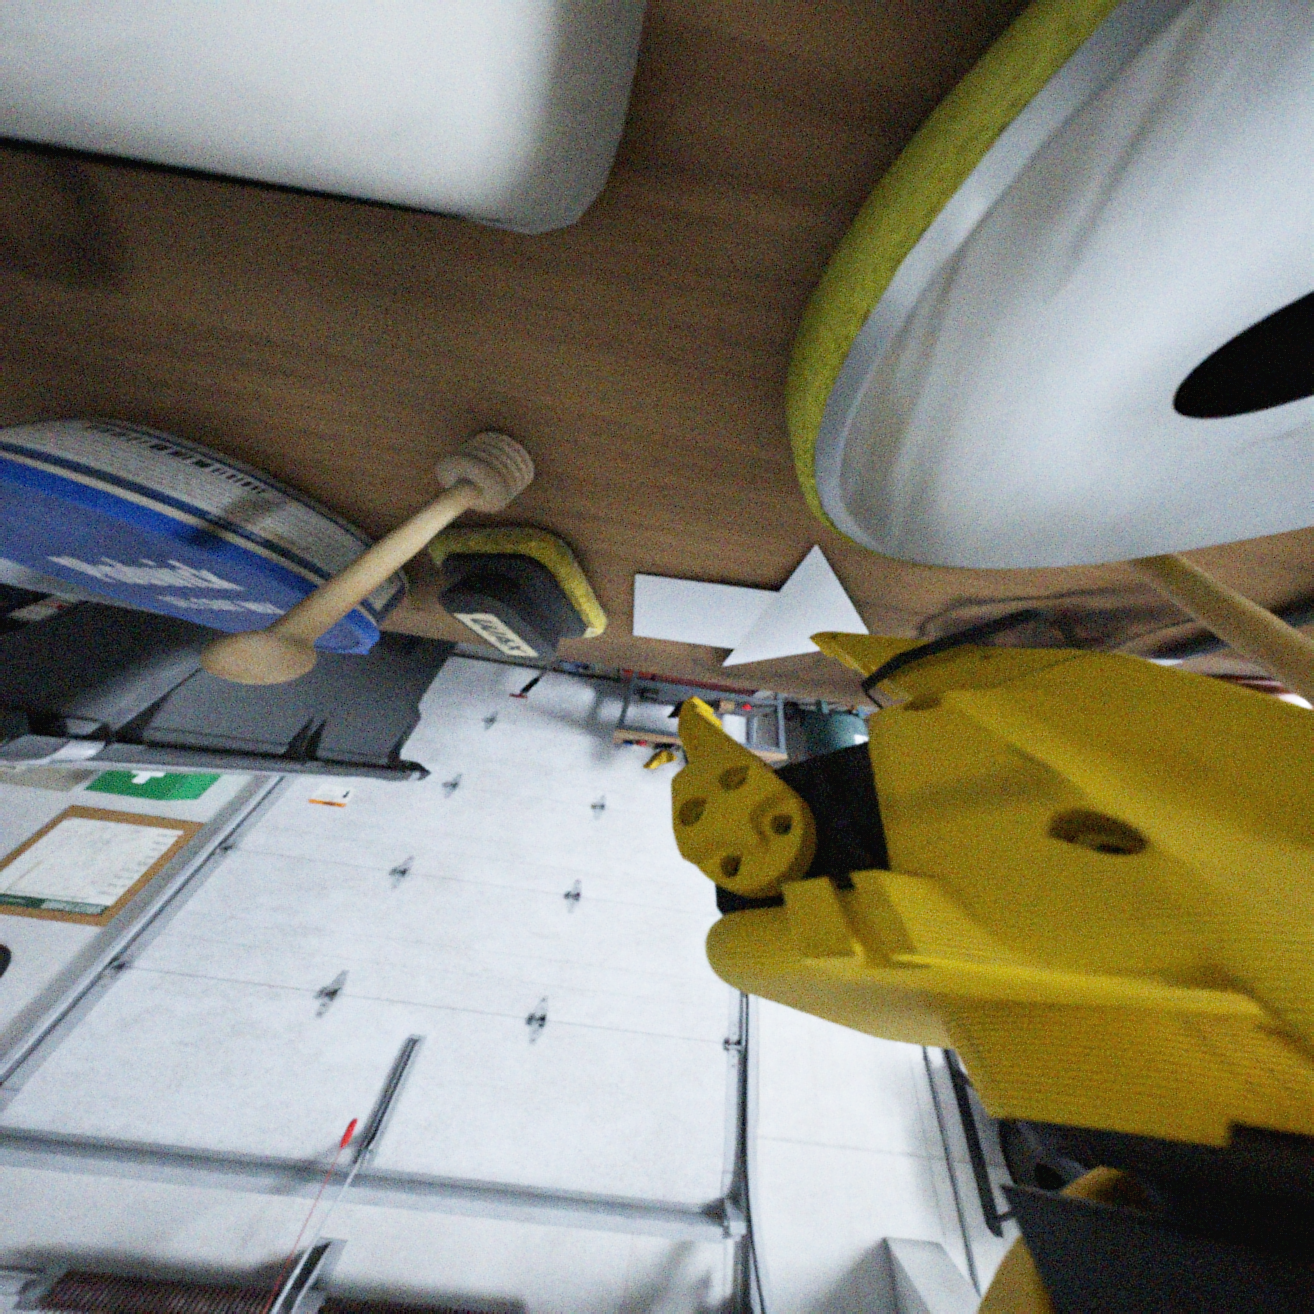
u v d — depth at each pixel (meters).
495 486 0.091
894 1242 1.164
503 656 2.364
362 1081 1.220
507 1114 1.213
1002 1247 1.194
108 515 0.092
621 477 0.106
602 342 0.074
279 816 1.689
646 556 0.140
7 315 0.086
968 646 0.058
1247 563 0.103
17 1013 1.248
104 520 0.097
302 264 0.069
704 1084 1.315
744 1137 1.252
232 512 0.113
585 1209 1.098
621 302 0.067
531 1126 1.204
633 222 0.058
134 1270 0.989
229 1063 1.209
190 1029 1.245
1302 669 0.053
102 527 0.101
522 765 1.995
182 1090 1.162
